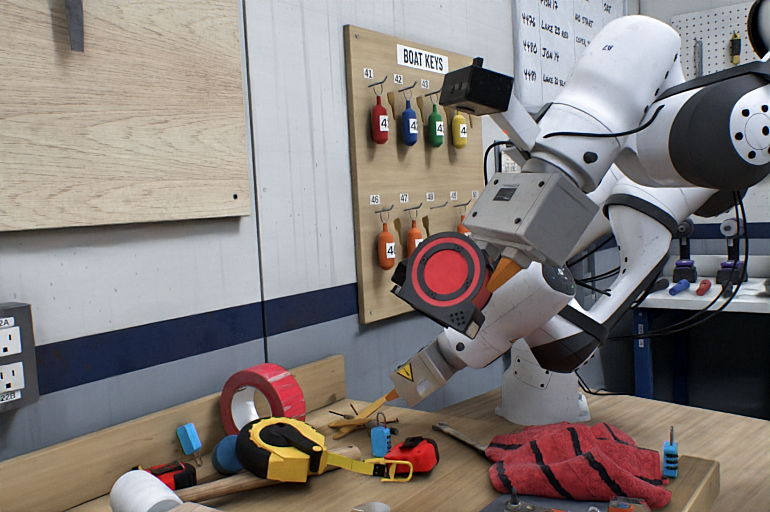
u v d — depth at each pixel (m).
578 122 0.673
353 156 1.326
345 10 1.320
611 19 2.513
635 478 0.776
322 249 1.268
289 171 1.200
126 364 0.948
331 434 1.083
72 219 0.863
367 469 0.878
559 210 0.641
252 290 1.132
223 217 1.083
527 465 0.834
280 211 1.182
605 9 2.462
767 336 2.611
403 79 1.445
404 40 1.448
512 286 0.926
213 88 1.040
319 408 1.224
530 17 1.967
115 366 0.935
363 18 1.364
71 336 0.885
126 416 0.948
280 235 1.182
